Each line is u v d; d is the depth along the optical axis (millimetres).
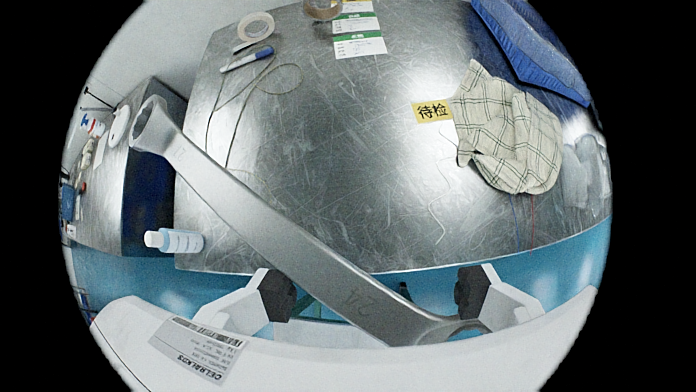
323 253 96
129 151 587
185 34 525
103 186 602
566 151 333
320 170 421
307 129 437
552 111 350
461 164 374
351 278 92
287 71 468
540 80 337
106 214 572
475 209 367
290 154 436
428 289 1090
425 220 380
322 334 554
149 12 302
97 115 675
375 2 468
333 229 403
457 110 388
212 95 498
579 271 854
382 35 446
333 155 421
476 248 357
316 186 418
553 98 351
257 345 53
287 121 447
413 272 1117
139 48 461
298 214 417
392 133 409
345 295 91
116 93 629
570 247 919
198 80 521
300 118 443
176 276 1343
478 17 416
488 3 320
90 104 530
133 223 607
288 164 433
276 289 90
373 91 427
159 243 326
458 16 425
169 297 1336
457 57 409
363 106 426
